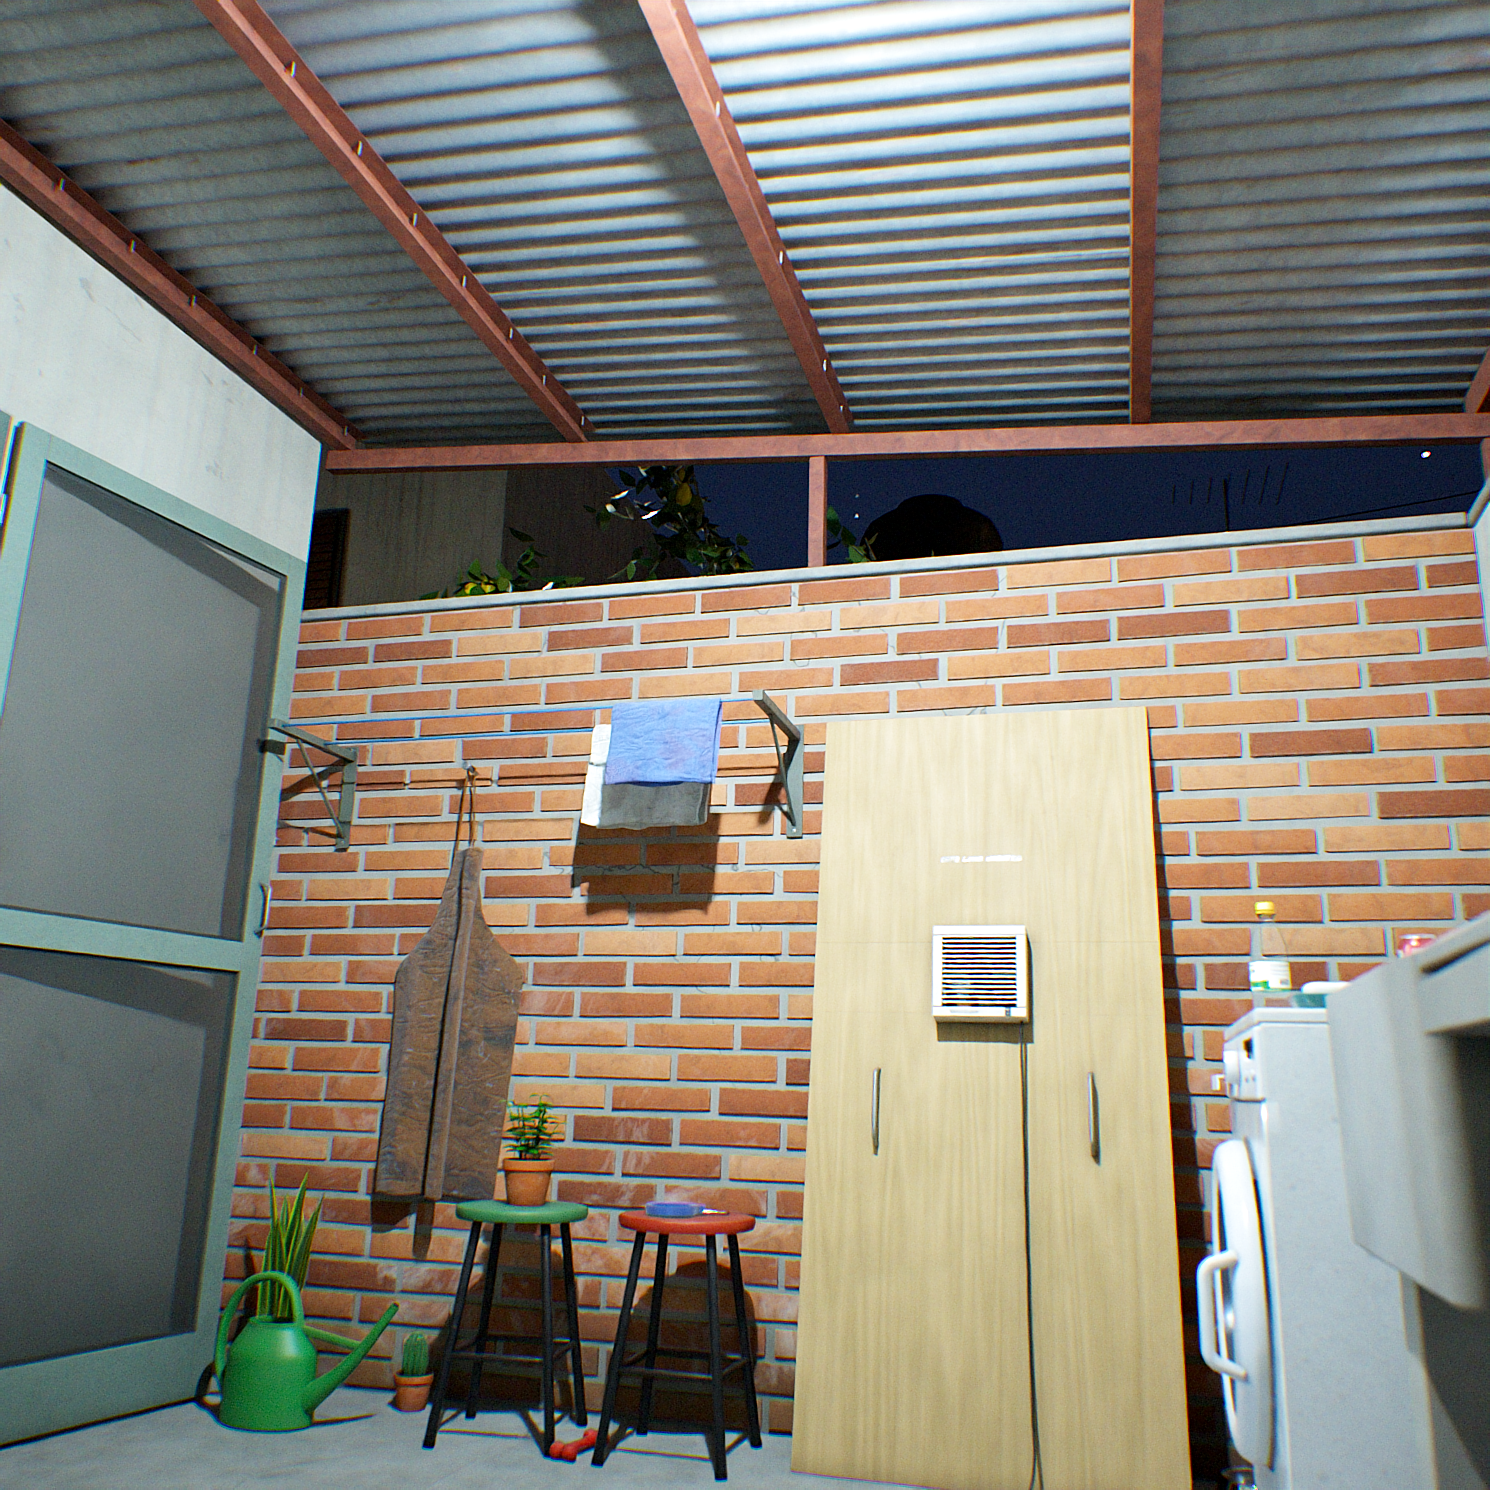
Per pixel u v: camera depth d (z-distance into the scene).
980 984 2.786
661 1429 2.839
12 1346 2.675
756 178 2.611
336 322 3.367
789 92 2.389
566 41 2.312
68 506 2.858
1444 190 2.450
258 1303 3.062
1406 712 2.829
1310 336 2.943
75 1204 2.851
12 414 2.782
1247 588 2.989
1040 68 2.259
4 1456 2.502
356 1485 2.389
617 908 3.230
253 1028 3.436
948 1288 2.604
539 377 3.499
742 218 2.607
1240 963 2.797
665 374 3.421
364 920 3.423
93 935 2.813
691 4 2.213
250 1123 3.368
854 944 2.942
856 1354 2.602
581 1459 2.596
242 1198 3.321
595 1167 3.083
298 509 3.758
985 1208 2.645
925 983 2.862
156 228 3.027
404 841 3.455
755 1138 2.994
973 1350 2.547
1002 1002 2.741
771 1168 2.968
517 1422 2.862
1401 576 2.901
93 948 2.810
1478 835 2.727
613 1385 2.598
